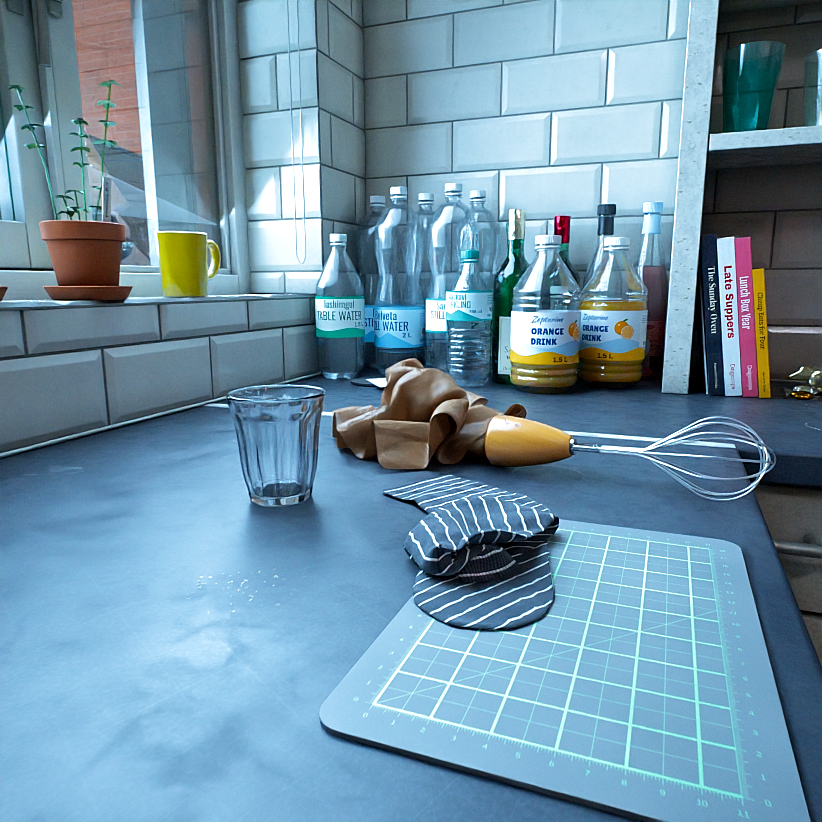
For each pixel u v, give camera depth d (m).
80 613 0.355
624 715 0.266
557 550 0.431
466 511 0.463
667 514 0.505
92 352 0.776
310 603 0.366
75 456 0.679
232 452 0.694
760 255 1.162
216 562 0.420
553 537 0.453
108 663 0.308
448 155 1.334
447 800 0.226
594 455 0.679
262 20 1.215
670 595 0.368
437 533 0.395
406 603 0.360
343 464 0.647
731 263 0.993
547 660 0.305
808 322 1.155
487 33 1.263
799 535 0.724
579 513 0.508
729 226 1.171
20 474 0.615
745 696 0.278
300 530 0.474
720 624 0.337
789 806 0.220
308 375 1.237
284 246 1.284
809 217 1.125
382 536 0.462
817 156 1.040
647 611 0.351
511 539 0.400
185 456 0.678
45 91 0.881
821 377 0.995
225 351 1.005
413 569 0.409
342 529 0.476
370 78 1.368
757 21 1.102
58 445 0.726
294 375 1.198
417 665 0.301
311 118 1.215
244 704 0.278
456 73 1.298
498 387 1.124
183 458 0.671
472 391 1.083
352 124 1.348
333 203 1.286
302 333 1.212
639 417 0.870
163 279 0.931
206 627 0.340
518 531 0.440
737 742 0.250
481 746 0.249
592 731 0.257
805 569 0.728
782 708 0.274
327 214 1.270
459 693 0.281
